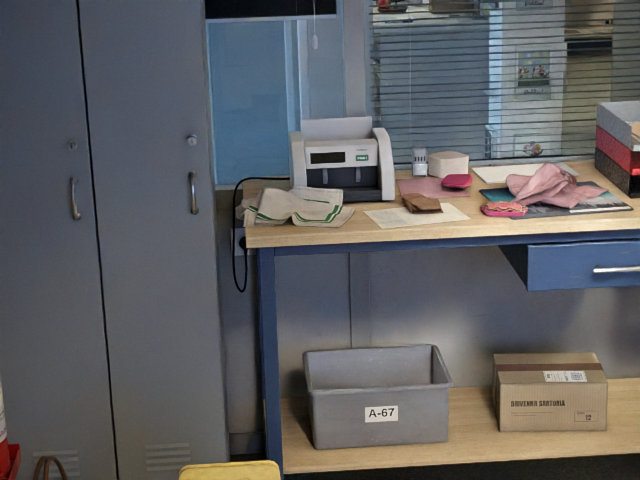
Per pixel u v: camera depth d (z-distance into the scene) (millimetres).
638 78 7882
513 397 3632
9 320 3389
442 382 3672
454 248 3929
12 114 3231
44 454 3505
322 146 3479
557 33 4099
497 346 4035
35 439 3493
